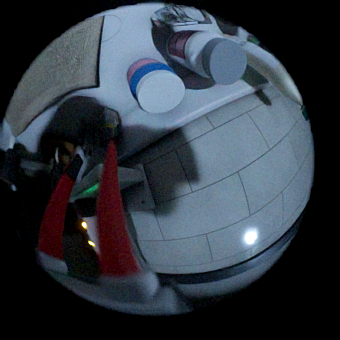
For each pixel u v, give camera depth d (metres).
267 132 0.082
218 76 0.066
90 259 0.234
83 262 0.188
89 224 0.150
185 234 0.124
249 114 0.102
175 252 0.121
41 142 0.125
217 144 0.129
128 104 0.185
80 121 0.168
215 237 0.100
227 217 0.100
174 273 0.104
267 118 0.081
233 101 0.119
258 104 0.090
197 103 0.129
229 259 0.068
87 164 0.269
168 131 0.158
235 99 0.110
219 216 0.107
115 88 0.139
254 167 0.093
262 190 0.079
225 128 0.125
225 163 0.119
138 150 0.185
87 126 0.191
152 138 0.163
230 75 0.062
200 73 0.084
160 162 0.171
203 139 0.141
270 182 0.072
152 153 0.182
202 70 0.076
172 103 0.115
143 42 0.069
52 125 0.128
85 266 0.175
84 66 0.067
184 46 0.054
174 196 0.148
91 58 0.061
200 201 0.127
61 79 0.061
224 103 0.118
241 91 0.092
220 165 0.122
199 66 0.071
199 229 0.116
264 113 0.084
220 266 0.070
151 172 0.176
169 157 0.164
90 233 0.141
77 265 0.144
